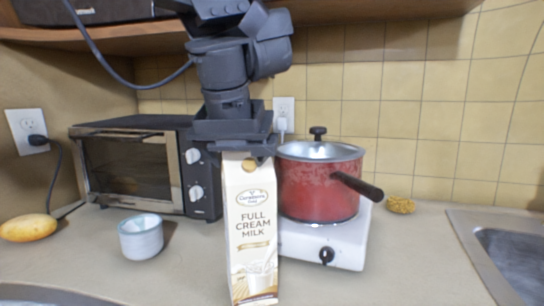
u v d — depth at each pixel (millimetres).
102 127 746
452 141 819
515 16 717
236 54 329
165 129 695
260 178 426
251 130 362
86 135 697
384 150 883
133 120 839
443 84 792
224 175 453
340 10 669
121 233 569
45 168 812
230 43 324
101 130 731
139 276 551
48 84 805
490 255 715
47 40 651
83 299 514
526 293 710
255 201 428
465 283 518
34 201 793
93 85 934
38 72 783
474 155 810
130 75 1077
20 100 751
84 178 790
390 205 801
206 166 675
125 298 494
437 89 799
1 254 643
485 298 485
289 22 350
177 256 614
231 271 446
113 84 1008
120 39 630
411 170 873
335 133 915
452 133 814
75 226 746
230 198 417
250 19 325
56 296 534
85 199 807
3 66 726
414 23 778
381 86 842
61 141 848
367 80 849
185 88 1040
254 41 337
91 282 535
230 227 428
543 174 775
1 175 730
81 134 720
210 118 373
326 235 565
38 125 784
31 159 779
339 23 829
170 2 310
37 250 645
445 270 553
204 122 364
